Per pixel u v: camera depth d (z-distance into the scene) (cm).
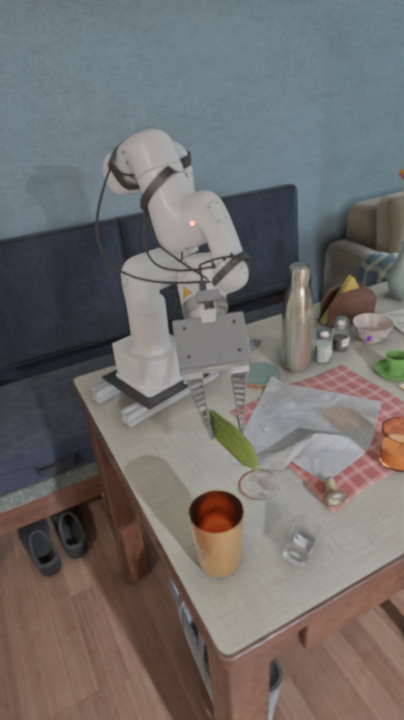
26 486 147.8
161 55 168.7
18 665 134.9
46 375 179.6
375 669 128.5
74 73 159.0
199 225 78.8
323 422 100.0
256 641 63.9
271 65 188.2
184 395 110.6
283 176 212.7
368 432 96.6
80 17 153.0
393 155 235.9
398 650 132.2
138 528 143.8
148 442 98.3
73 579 156.5
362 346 124.5
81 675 131.7
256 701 74.3
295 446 91.3
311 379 113.3
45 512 155.8
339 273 231.4
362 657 131.3
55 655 136.6
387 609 141.9
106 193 180.9
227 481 88.0
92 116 167.2
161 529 80.0
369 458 90.7
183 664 132.5
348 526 78.2
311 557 73.9
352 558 73.3
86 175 174.8
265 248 208.7
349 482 86.0
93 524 174.6
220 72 180.5
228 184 202.2
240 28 176.8
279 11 180.5
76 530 171.2
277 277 217.6
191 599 69.4
